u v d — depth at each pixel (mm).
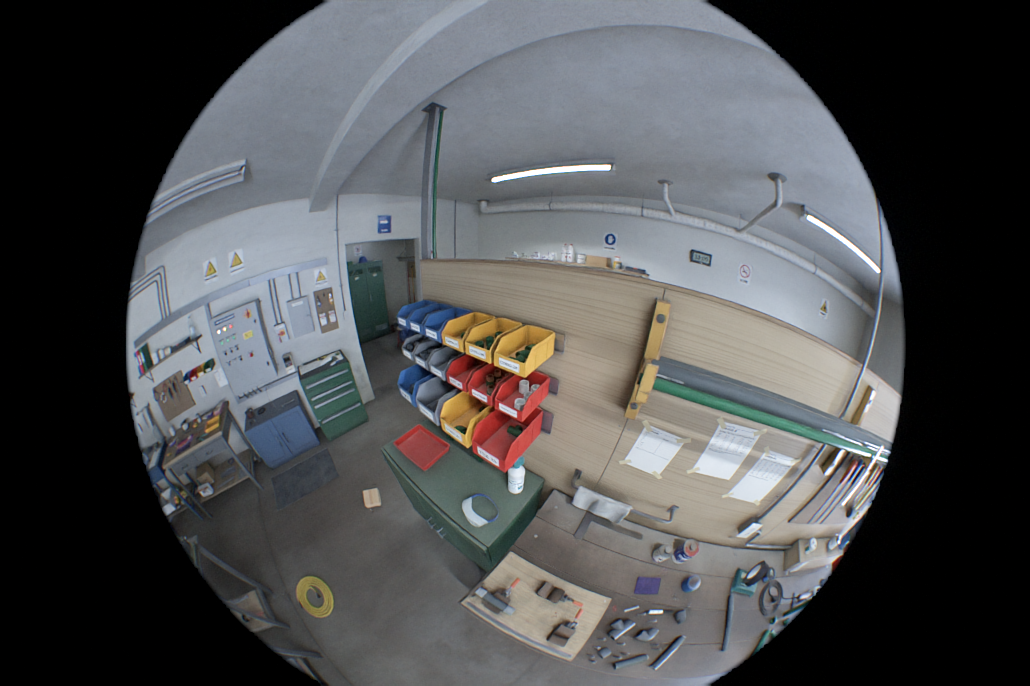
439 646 409
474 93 575
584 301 609
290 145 446
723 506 450
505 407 668
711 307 404
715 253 1718
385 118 488
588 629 294
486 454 704
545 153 1294
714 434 460
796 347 255
